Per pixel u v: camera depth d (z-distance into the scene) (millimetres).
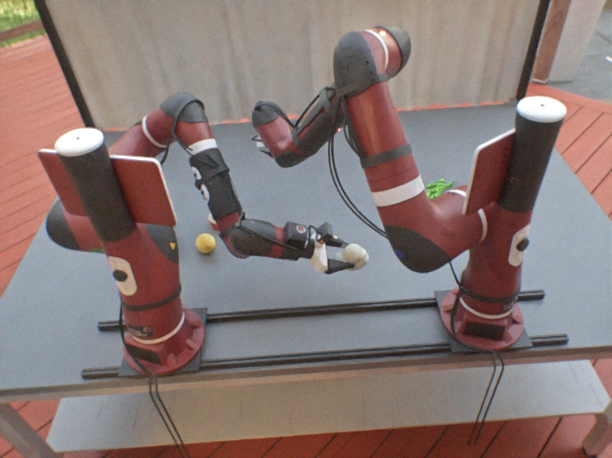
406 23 1929
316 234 1260
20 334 1353
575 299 1346
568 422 1819
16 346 1324
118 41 1914
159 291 1105
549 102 880
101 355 1288
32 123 3727
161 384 1269
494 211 1031
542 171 930
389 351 1229
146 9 1845
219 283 1455
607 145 3129
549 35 3546
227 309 1381
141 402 1707
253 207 1712
